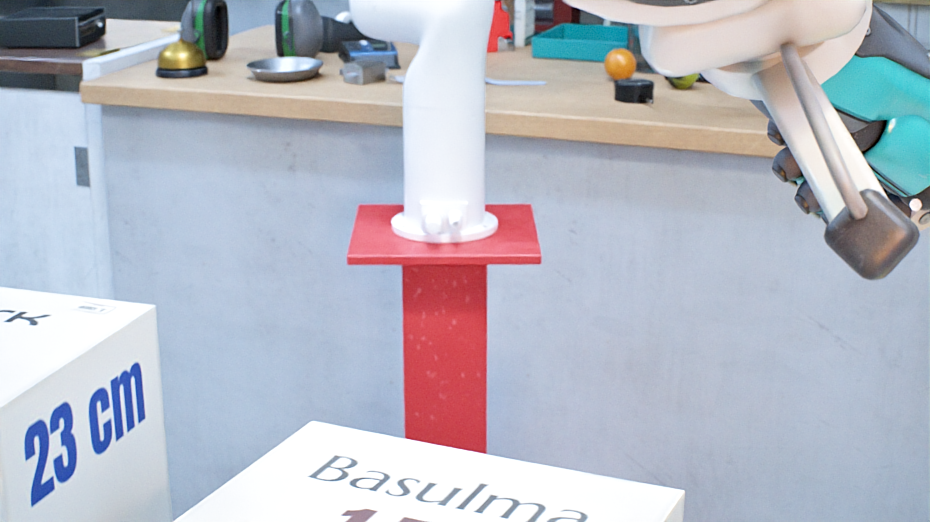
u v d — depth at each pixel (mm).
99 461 701
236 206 2324
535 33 4424
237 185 2313
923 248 1964
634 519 661
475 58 1671
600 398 2195
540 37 2553
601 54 2475
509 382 2241
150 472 753
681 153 2049
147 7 5195
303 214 2286
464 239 1707
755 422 2119
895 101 333
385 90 2241
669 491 687
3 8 5050
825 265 2019
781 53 292
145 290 2432
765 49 296
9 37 2534
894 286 1993
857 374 2045
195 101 2264
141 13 5211
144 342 737
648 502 677
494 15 2560
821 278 2026
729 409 2128
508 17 2569
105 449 706
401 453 729
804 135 292
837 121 290
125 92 2304
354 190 2243
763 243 2042
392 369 2306
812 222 2010
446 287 1733
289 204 2290
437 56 1654
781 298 2055
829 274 2021
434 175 1697
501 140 2137
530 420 2246
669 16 279
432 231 1669
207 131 2306
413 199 1721
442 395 1772
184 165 2338
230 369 2415
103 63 2396
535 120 2079
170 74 2345
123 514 727
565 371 2203
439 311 1741
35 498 648
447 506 674
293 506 673
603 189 2104
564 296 2170
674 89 2254
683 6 274
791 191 2008
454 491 689
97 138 2432
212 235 2355
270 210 2305
